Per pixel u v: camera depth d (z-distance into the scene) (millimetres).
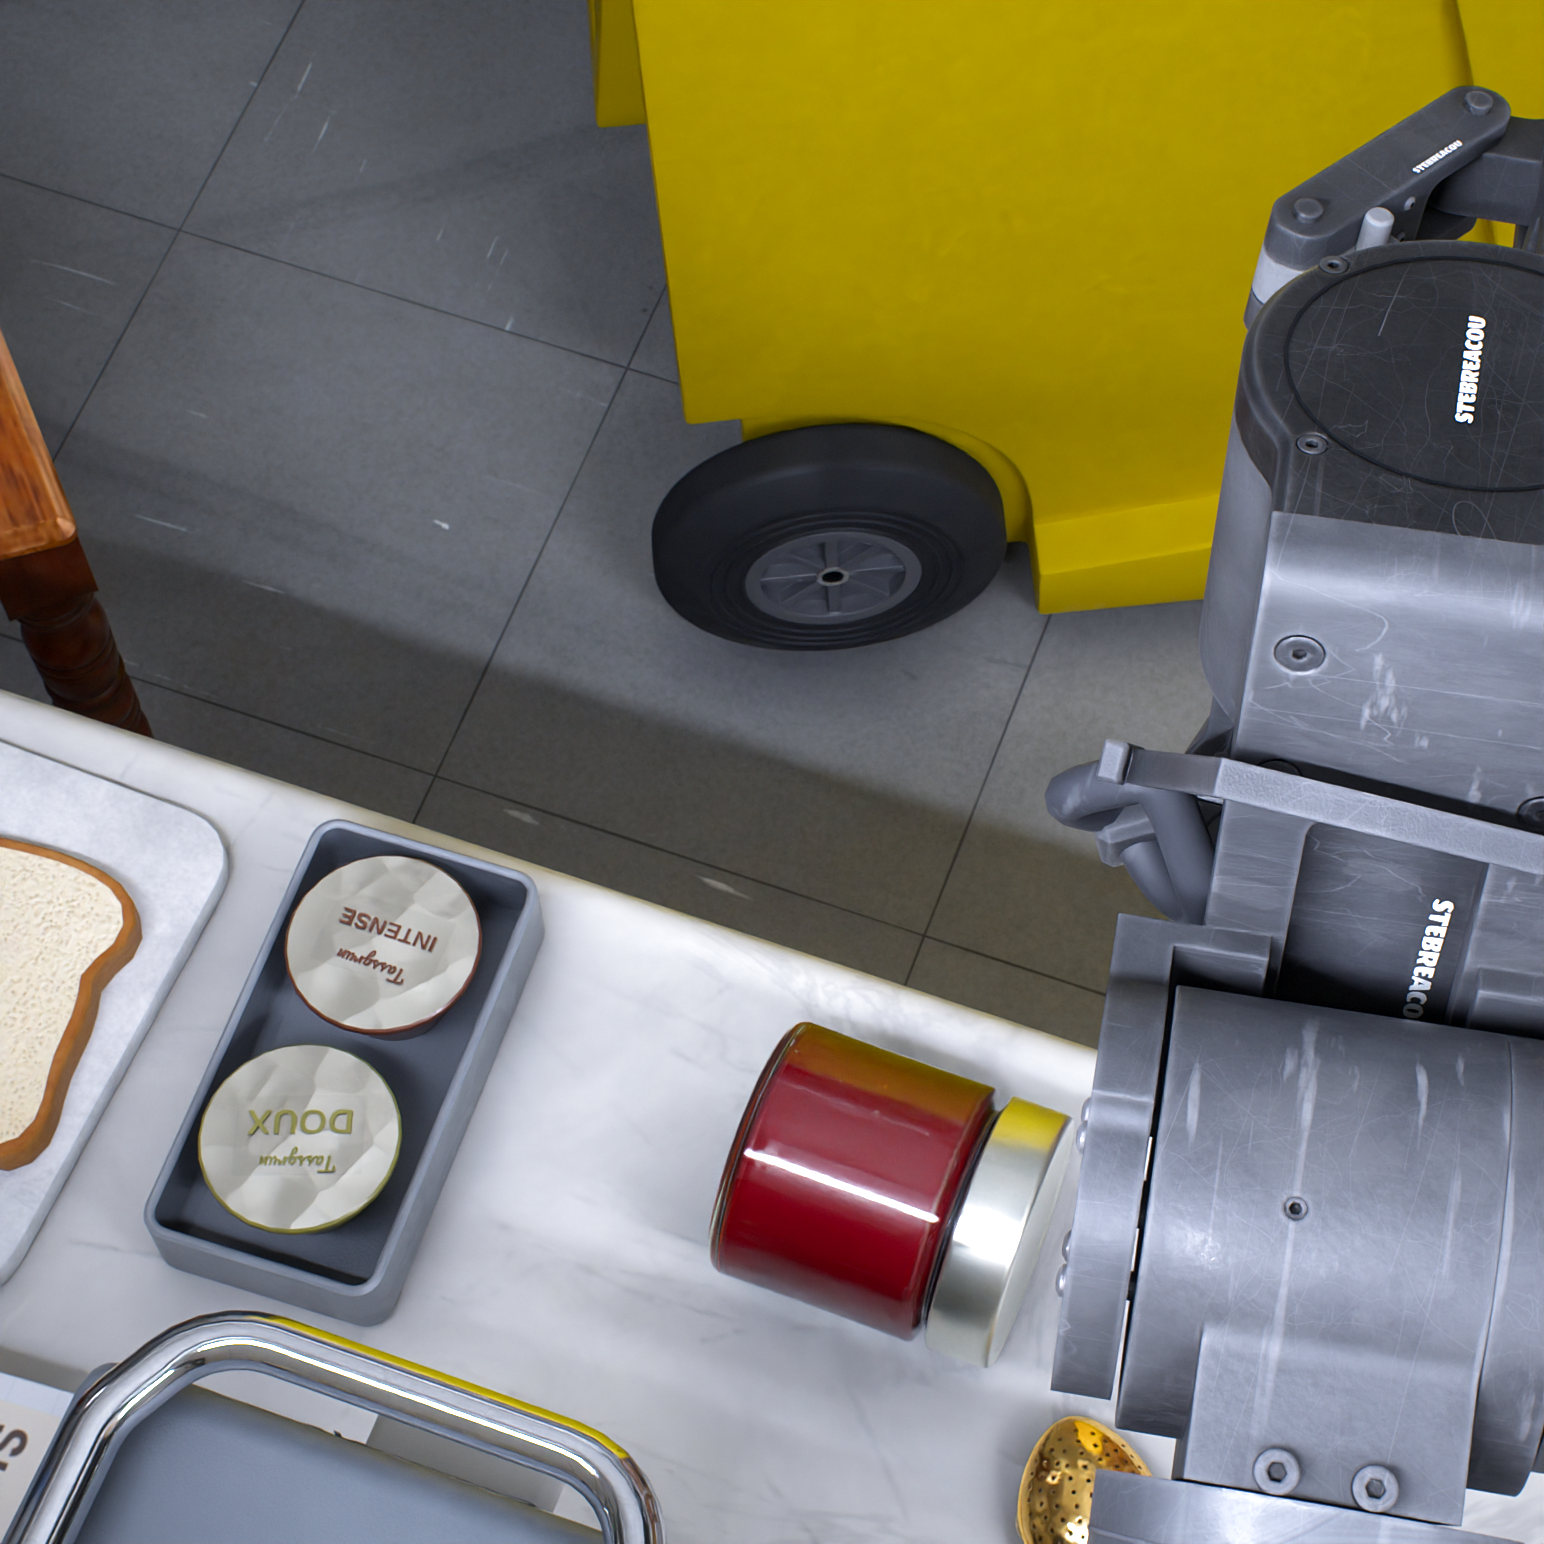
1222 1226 445
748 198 1748
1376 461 455
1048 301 1847
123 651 2101
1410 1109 450
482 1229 1014
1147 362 1905
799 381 1892
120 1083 1036
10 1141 1004
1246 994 488
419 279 2220
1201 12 1655
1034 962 1999
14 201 2251
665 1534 704
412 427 2170
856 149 1721
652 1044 1039
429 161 2262
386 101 2284
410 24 2311
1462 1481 442
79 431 2172
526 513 2141
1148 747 2060
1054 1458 961
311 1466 724
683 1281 1005
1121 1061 455
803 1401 989
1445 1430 443
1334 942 495
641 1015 1043
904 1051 1037
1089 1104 490
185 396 2183
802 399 1907
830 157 1725
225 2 2321
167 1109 1032
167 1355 718
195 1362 719
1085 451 1977
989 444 1964
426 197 2249
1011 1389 990
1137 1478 453
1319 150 1755
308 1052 999
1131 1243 450
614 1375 993
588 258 2226
